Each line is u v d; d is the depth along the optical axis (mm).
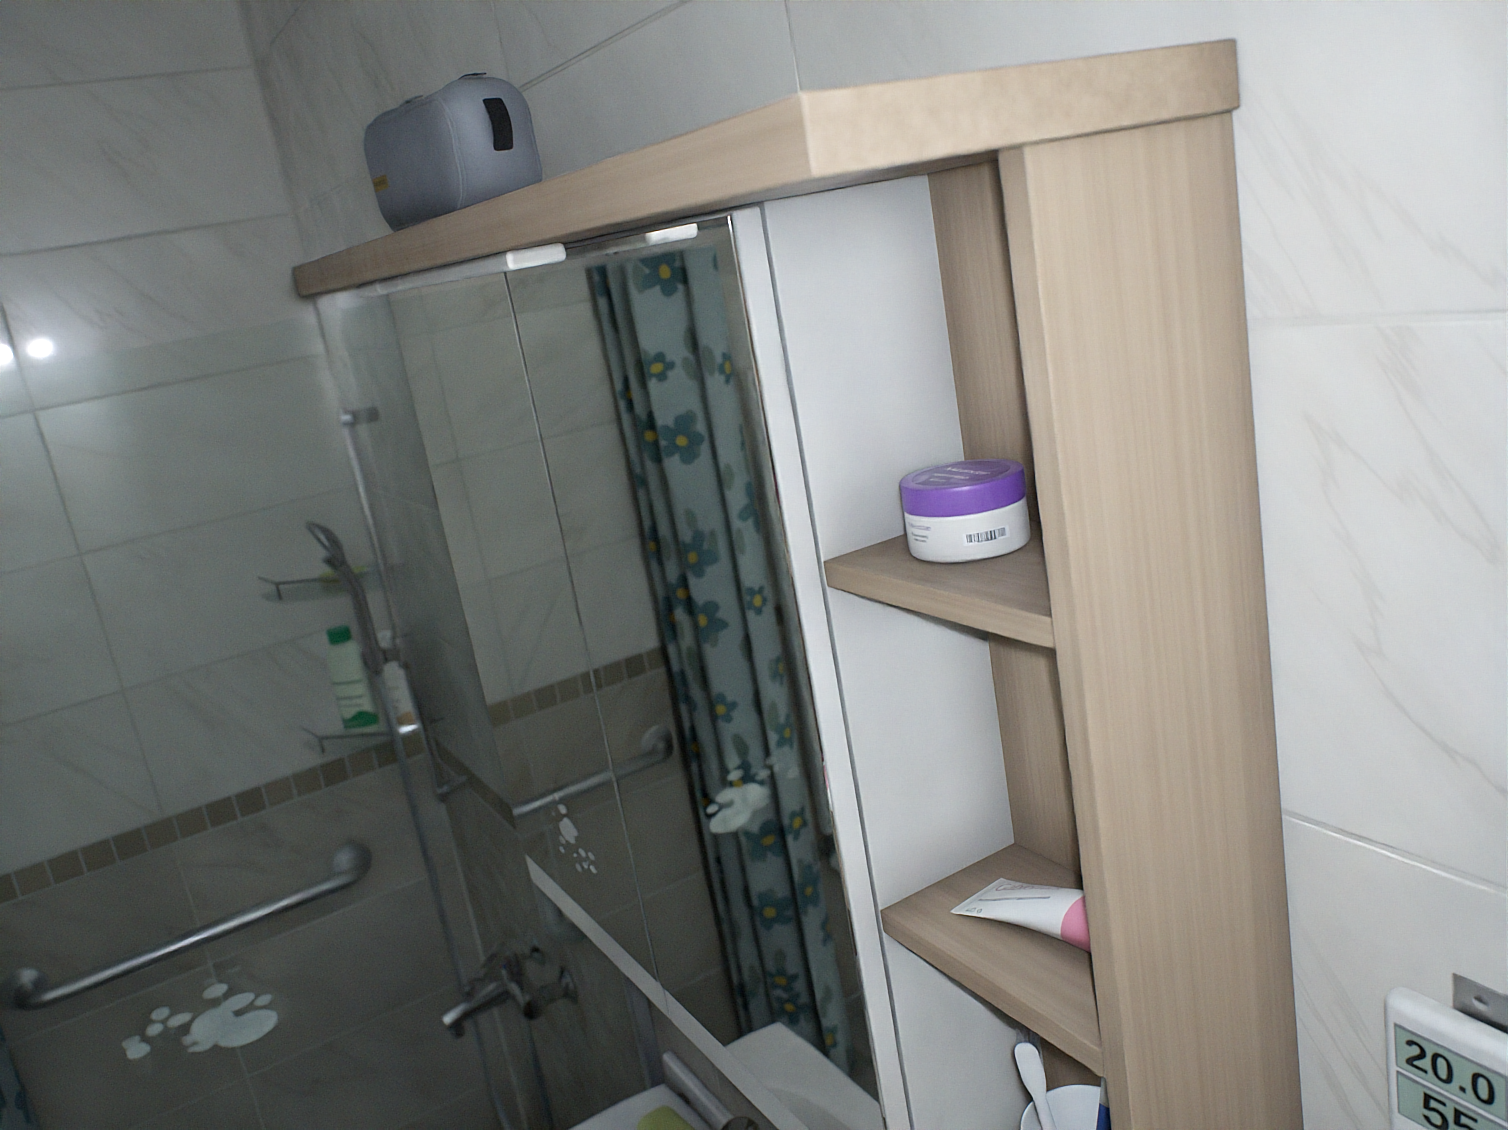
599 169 584
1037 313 509
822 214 681
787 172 452
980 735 791
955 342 732
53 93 2010
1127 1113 606
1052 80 486
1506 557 499
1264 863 630
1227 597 588
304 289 1214
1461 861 554
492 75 1258
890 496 730
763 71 849
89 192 2054
